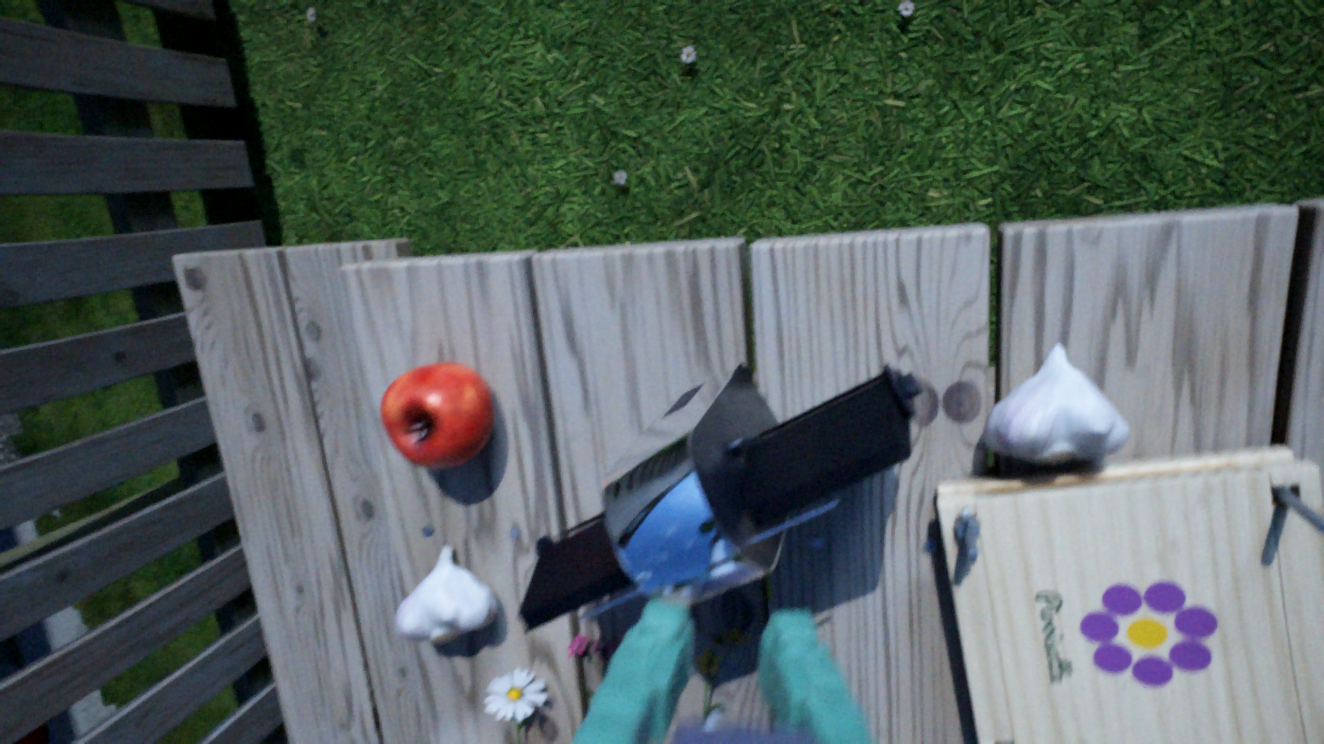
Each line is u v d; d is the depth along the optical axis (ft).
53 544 3.668
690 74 3.883
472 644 2.136
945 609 1.792
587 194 4.161
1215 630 1.529
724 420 1.466
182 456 3.957
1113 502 1.512
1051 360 1.556
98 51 3.626
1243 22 3.332
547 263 1.800
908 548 1.775
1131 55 3.440
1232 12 3.331
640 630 0.932
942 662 1.827
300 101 4.410
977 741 1.858
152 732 3.803
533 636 2.082
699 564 1.246
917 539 1.764
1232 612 1.514
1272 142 3.410
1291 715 1.541
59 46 3.482
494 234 4.344
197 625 5.653
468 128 4.222
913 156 3.742
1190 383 1.552
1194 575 1.512
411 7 4.125
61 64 3.482
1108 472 1.581
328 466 3.239
